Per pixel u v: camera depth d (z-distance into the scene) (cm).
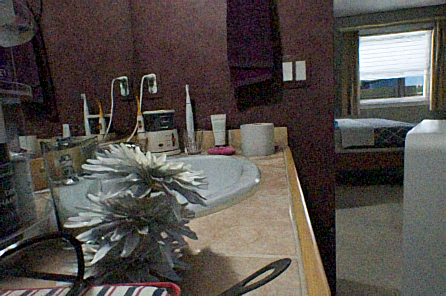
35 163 63.0
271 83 103.1
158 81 110.9
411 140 72.2
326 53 98.0
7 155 30.3
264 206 44.9
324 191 105.2
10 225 30.1
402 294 78.1
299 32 98.7
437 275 72.1
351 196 281.2
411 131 76.9
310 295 23.3
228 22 94.3
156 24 108.2
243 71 98.1
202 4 103.7
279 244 32.5
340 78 517.4
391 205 251.1
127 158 25.2
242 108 106.6
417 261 74.5
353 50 493.0
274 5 99.0
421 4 463.1
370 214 234.8
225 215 42.3
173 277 25.2
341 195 286.1
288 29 99.3
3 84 30.6
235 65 97.0
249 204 46.3
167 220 25.1
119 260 25.7
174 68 109.4
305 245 31.4
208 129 110.4
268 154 90.0
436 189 69.5
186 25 106.0
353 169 306.5
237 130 106.9
